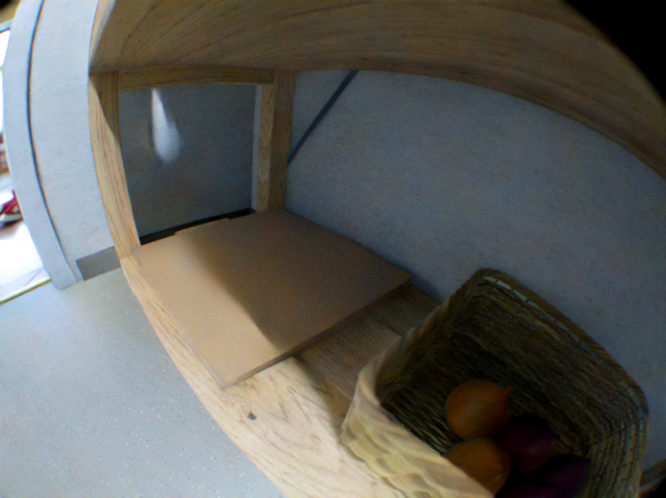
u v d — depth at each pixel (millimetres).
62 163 346
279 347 272
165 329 315
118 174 334
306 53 221
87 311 447
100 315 443
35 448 216
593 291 191
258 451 210
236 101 478
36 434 235
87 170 392
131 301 481
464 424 186
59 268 458
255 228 466
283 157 501
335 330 324
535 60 59
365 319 353
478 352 293
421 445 108
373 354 308
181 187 554
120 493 209
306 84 383
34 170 306
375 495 175
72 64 213
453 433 218
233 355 259
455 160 282
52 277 456
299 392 264
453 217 326
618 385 129
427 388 265
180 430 301
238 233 448
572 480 94
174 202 568
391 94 291
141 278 388
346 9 81
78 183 395
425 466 101
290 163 524
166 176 513
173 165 506
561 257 220
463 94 217
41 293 469
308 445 218
